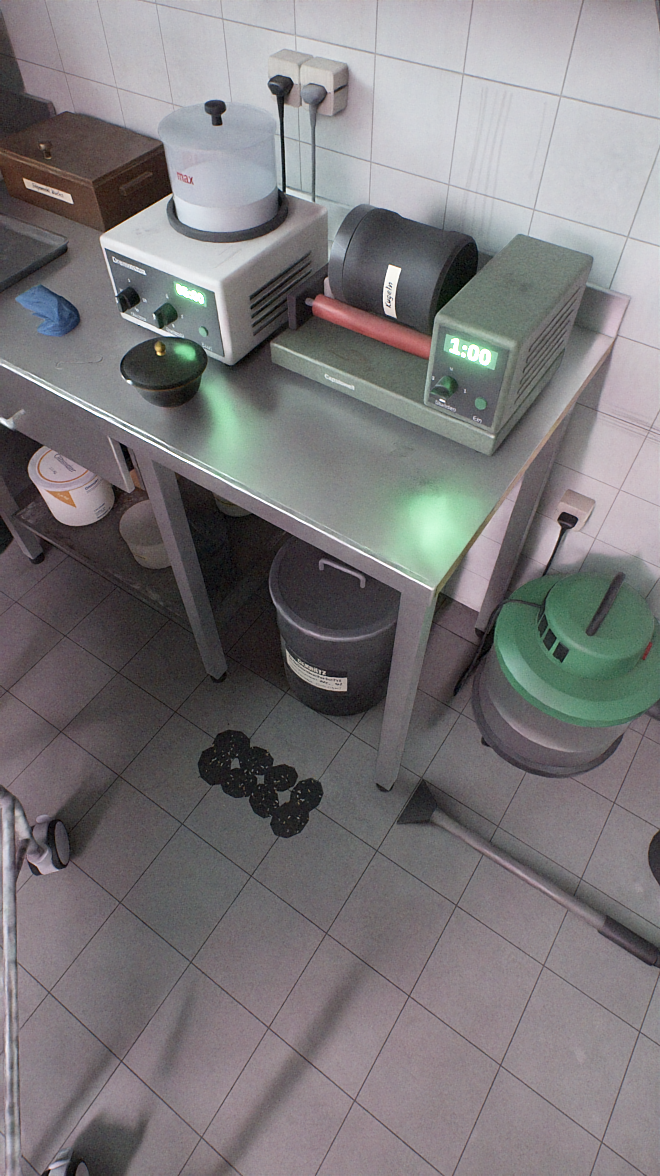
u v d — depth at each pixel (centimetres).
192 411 99.6
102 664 177.0
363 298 93.2
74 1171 111.7
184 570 132.8
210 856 148.8
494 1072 126.1
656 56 83.2
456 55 95.6
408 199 114.7
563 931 139.9
